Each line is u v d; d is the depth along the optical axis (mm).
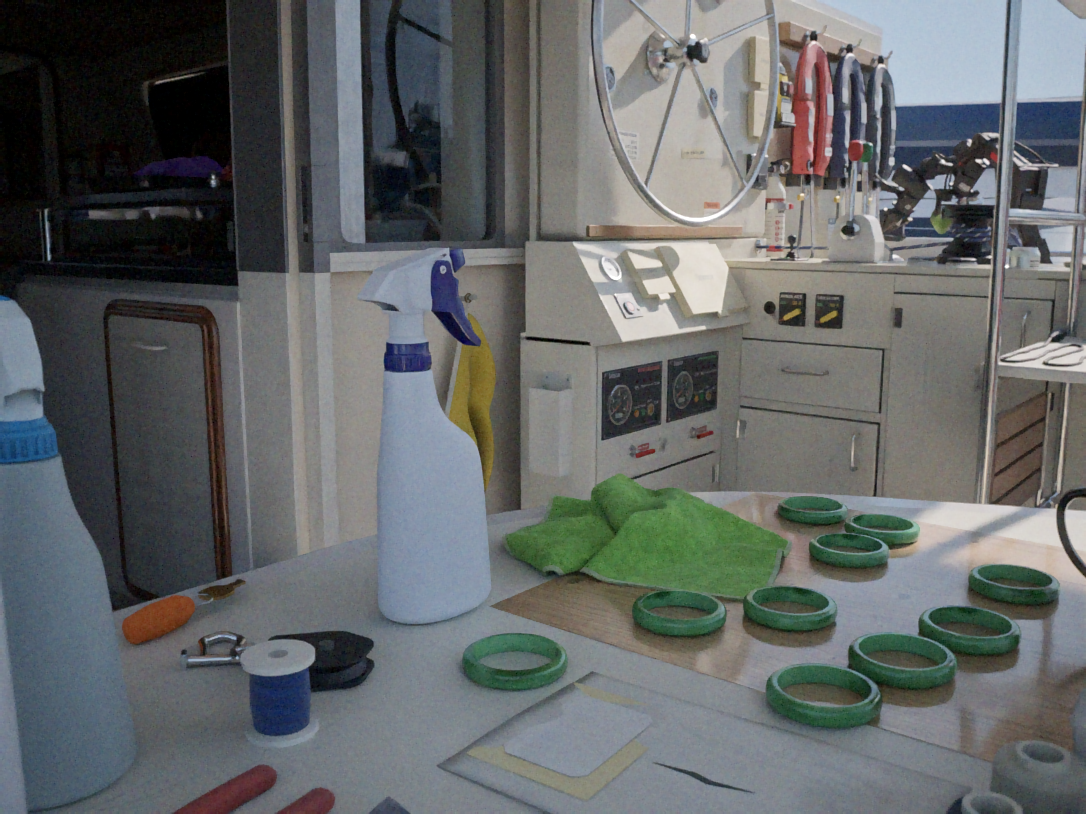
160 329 2248
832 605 739
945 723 585
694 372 2620
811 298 2556
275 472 2075
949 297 2322
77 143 5094
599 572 829
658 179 2510
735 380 2726
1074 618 740
